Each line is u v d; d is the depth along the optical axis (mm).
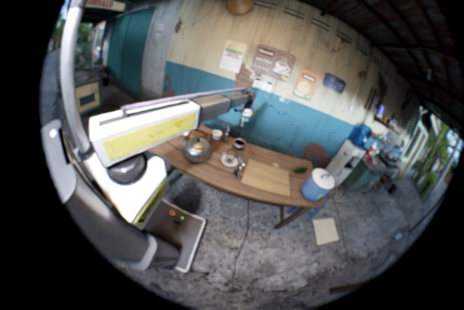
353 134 1687
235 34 1544
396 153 1598
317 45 1428
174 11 1508
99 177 105
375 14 574
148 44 1743
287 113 1757
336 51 1399
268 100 1743
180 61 1760
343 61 1418
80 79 488
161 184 239
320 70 1520
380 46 979
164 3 1461
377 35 924
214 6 1441
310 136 1807
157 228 418
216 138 1108
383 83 1343
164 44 1707
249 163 950
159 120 264
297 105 1703
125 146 175
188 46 1672
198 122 423
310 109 1690
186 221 614
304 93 1643
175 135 337
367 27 954
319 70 1522
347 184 1525
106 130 130
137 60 1959
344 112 1620
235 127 1937
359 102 1531
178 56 1740
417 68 554
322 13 1192
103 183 104
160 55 1776
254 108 1805
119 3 578
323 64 1489
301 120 1756
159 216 529
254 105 1792
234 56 1635
